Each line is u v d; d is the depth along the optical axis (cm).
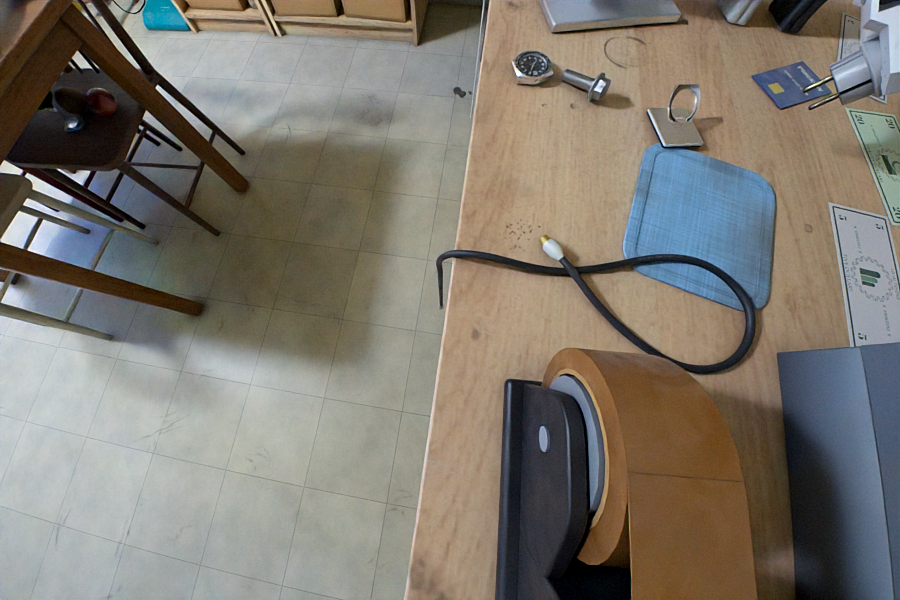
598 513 12.3
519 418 20.9
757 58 32.4
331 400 104.6
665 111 29.5
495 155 29.1
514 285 25.3
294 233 123.3
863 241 25.7
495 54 33.0
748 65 32.1
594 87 29.0
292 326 112.4
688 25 34.0
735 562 9.8
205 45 157.6
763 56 32.5
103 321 114.5
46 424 103.9
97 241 124.8
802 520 19.2
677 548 10.0
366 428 101.8
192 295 116.7
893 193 27.0
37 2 56.6
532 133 29.8
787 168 28.1
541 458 16.3
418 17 145.1
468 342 24.1
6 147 57.8
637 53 32.7
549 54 32.9
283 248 121.5
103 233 125.8
